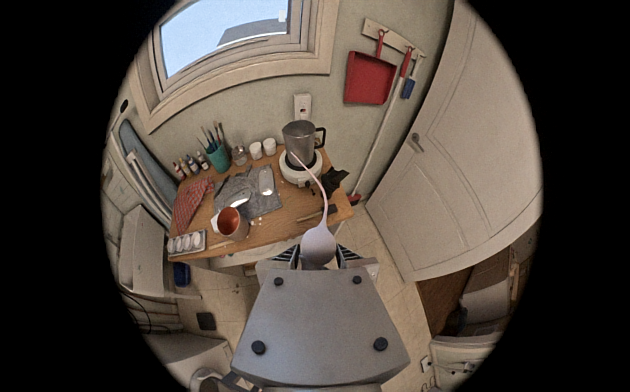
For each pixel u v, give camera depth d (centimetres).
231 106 38.0
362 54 36.6
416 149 73.0
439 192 63.5
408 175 85.4
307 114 51.4
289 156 43.6
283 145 59.0
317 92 48.0
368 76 44.2
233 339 61.3
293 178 44.9
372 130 75.7
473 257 38.7
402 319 85.4
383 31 26.9
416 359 52.5
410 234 94.0
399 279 109.3
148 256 27.2
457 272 106.6
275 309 5.1
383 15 23.4
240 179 46.2
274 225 39.4
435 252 70.4
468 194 43.1
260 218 39.8
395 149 100.9
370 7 21.0
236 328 68.9
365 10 22.3
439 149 57.0
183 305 58.3
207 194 41.1
